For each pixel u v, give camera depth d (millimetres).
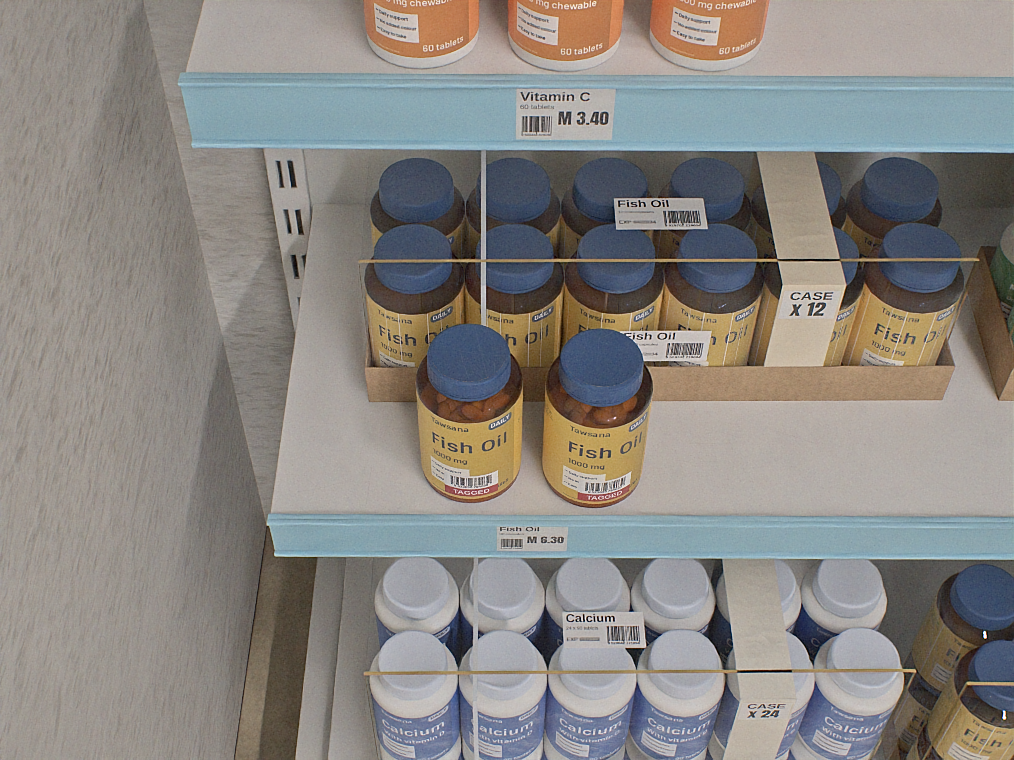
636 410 841
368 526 861
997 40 648
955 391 935
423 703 967
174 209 1069
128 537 942
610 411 834
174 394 1072
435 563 1022
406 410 921
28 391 742
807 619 1029
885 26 655
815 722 1012
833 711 983
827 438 908
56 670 791
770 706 957
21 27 728
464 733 1029
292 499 873
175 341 1074
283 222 1065
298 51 639
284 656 1389
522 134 640
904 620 1250
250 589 1400
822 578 1015
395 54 625
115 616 911
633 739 1042
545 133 639
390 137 642
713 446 903
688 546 879
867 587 1010
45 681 772
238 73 618
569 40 614
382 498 874
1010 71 632
